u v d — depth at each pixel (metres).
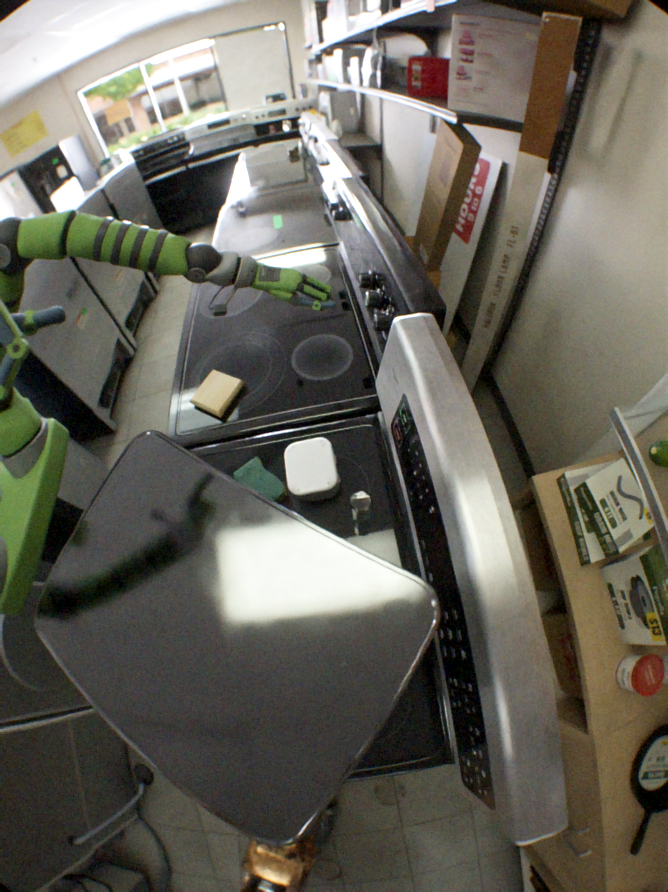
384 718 0.223
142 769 1.025
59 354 1.378
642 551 0.542
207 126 2.449
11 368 0.167
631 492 0.633
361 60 1.093
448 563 0.390
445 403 0.424
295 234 1.172
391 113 1.818
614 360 0.831
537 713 0.246
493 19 0.356
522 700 0.258
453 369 0.448
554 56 0.321
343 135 2.538
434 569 0.434
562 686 0.760
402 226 2.562
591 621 0.609
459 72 0.531
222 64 2.731
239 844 0.850
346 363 0.830
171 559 0.301
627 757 0.418
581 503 0.694
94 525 0.322
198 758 0.210
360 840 0.859
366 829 0.888
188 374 0.867
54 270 1.278
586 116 0.509
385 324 0.612
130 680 0.245
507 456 1.653
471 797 0.284
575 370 1.051
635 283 0.646
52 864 0.357
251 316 0.948
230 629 0.269
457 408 0.418
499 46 0.420
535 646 0.282
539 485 0.782
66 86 2.110
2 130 2.132
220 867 0.771
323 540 0.301
